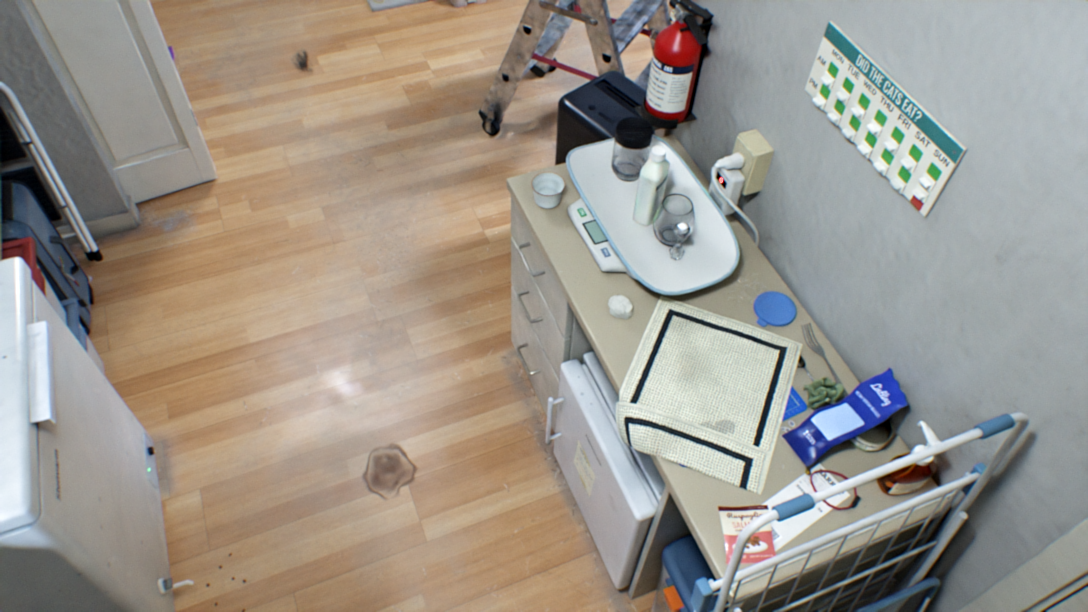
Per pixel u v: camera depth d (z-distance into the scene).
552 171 2.016
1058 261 1.156
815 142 1.593
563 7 2.925
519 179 1.995
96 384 1.996
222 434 2.430
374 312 2.723
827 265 1.672
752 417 1.596
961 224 1.304
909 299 1.469
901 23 1.301
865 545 1.415
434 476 2.367
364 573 2.189
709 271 1.761
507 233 2.960
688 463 1.528
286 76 3.475
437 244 2.917
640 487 1.811
